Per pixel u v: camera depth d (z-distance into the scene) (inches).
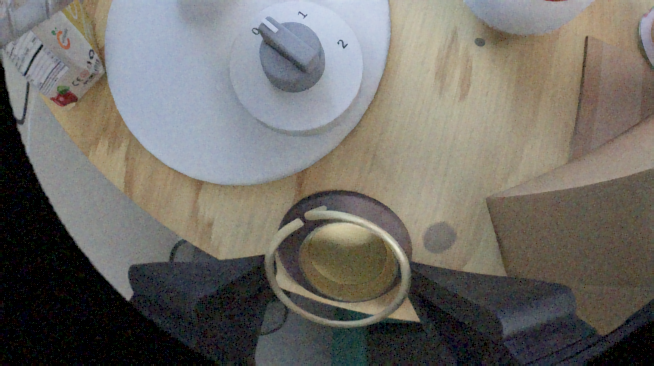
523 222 5.41
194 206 6.05
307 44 6.45
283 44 5.93
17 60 2.97
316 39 6.53
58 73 4.88
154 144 6.03
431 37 9.19
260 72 6.64
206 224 5.89
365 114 7.98
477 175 7.56
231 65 6.60
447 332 2.64
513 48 9.36
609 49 9.58
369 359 15.15
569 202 4.10
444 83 8.63
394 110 8.13
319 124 6.34
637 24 10.50
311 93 6.61
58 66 4.81
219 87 6.59
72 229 5.75
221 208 6.21
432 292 3.03
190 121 6.28
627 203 2.93
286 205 6.61
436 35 9.24
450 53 9.04
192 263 2.36
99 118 6.33
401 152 7.65
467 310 2.25
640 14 10.76
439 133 7.99
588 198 3.69
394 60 8.75
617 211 3.07
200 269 2.27
